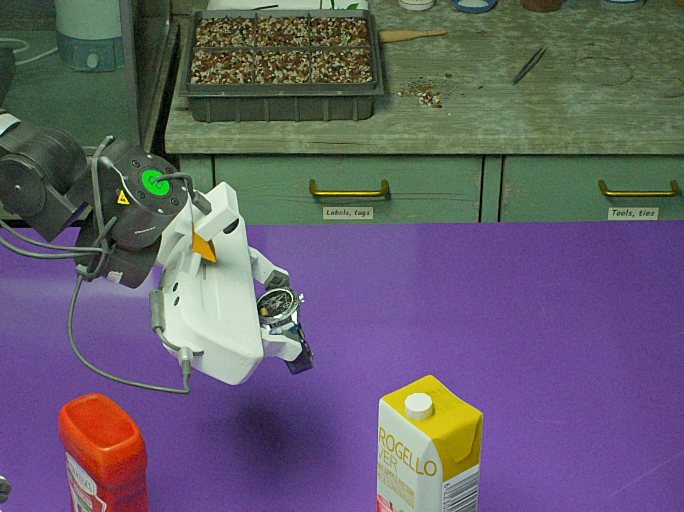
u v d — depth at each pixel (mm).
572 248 1666
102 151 1107
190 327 1109
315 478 1333
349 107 1967
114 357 1489
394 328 1533
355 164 1998
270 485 1325
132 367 1474
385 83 2082
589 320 1546
